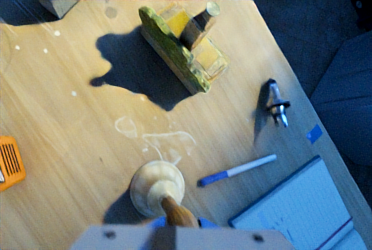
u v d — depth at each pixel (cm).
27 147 27.2
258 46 38.1
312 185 37.1
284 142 37.6
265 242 12.5
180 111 33.1
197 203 32.4
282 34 155.1
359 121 123.8
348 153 156.2
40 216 26.9
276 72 38.6
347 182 40.5
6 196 26.2
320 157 39.0
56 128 28.3
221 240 12.7
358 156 151.5
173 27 31.0
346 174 40.6
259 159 35.3
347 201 40.1
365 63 133.5
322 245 36.4
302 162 38.2
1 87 27.1
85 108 29.5
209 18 22.9
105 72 30.7
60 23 29.7
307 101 39.8
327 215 37.3
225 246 12.1
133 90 31.5
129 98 31.2
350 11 176.0
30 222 26.6
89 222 28.3
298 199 36.0
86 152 29.0
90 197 28.6
